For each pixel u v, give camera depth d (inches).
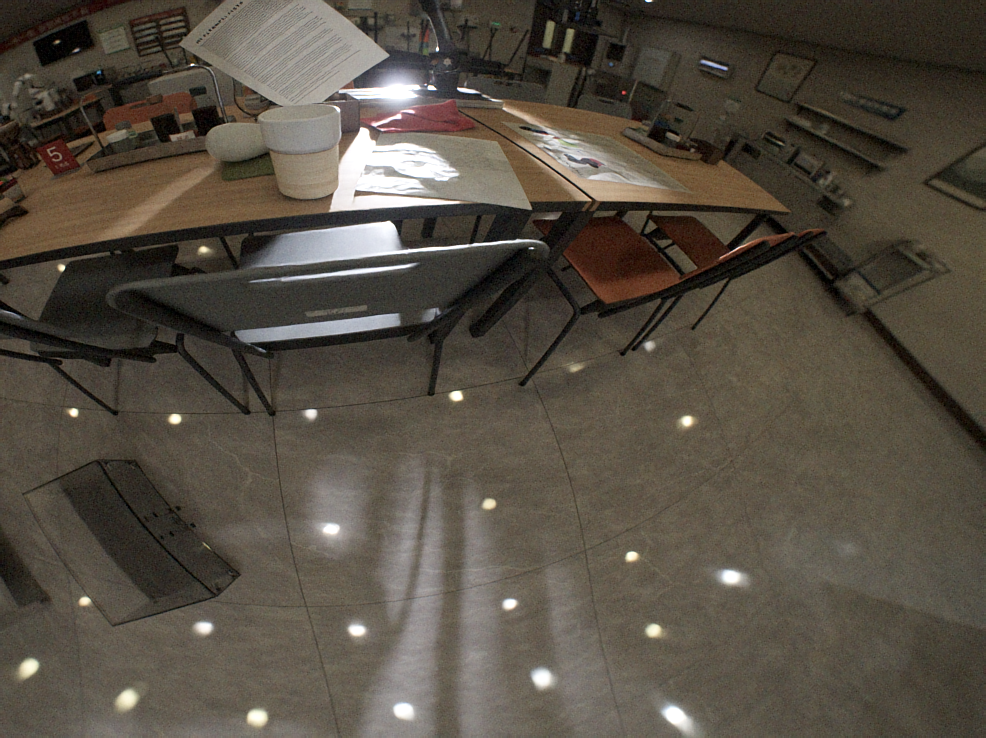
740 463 15.84
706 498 14.32
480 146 18.89
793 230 47.81
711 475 16.74
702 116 84.53
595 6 10.15
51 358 20.89
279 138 10.76
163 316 8.55
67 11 64.87
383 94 27.52
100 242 12.66
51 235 13.40
